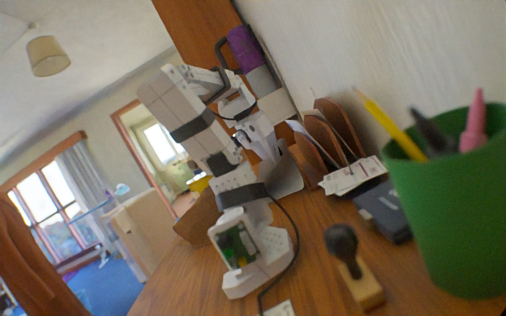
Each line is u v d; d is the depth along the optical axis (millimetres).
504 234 111
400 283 177
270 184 575
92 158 4113
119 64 3351
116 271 3266
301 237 312
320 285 220
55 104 3345
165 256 488
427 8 177
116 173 4210
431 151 124
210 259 380
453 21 160
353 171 366
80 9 1931
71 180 4135
